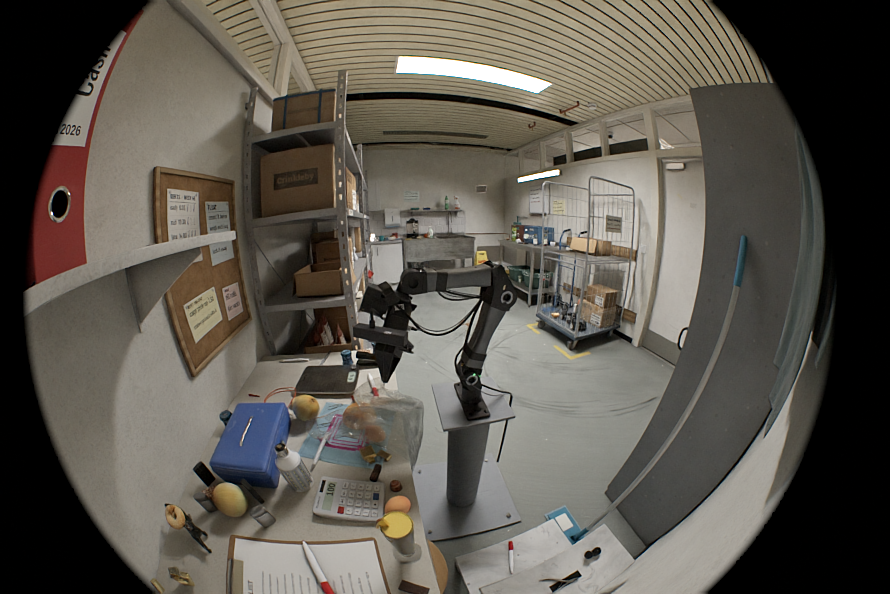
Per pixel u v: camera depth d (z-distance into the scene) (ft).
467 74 5.555
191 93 1.114
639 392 4.905
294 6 1.917
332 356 3.228
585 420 4.523
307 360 3.066
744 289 1.033
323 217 4.654
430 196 15.471
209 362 1.891
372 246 13.936
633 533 1.701
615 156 6.829
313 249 6.019
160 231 1.197
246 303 2.814
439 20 3.106
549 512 2.677
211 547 0.565
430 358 7.689
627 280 7.182
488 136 11.715
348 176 4.773
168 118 0.956
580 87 5.145
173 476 0.866
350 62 4.517
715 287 1.409
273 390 2.419
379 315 1.953
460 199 15.884
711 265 1.441
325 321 4.516
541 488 3.173
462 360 2.533
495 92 6.663
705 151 1.165
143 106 0.588
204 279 1.913
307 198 3.083
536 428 4.598
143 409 0.839
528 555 1.623
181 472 0.979
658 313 6.329
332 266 4.240
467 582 1.404
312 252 6.036
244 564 0.570
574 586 0.771
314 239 5.950
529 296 11.401
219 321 2.143
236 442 1.337
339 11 2.454
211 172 1.899
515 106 8.299
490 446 4.301
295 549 0.823
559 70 4.526
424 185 15.191
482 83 6.062
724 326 1.179
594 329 7.583
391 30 3.394
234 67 1.620
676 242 5.324
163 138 0.993
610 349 7.221
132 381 0.803
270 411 1.754
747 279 0.989
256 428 1.532
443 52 4.417
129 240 0.868
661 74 2.732
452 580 1.802
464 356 2.441
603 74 4.007
